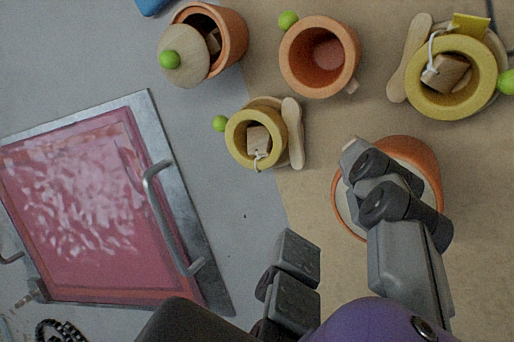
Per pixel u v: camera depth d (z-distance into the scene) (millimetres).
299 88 300
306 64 311
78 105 477
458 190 316
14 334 824
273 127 326
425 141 313
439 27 271
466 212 320
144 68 411
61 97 485
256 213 417
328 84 292
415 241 86
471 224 321
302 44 301
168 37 316
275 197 399
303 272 146
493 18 264
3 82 524
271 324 120
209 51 333
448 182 317
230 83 373
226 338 55
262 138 345
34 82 497
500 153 293
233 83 371
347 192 122
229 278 473
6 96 533
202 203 447
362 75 315
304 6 315
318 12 312
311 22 278
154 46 395
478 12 266
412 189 119
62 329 703
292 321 122
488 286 334
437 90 271
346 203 274
